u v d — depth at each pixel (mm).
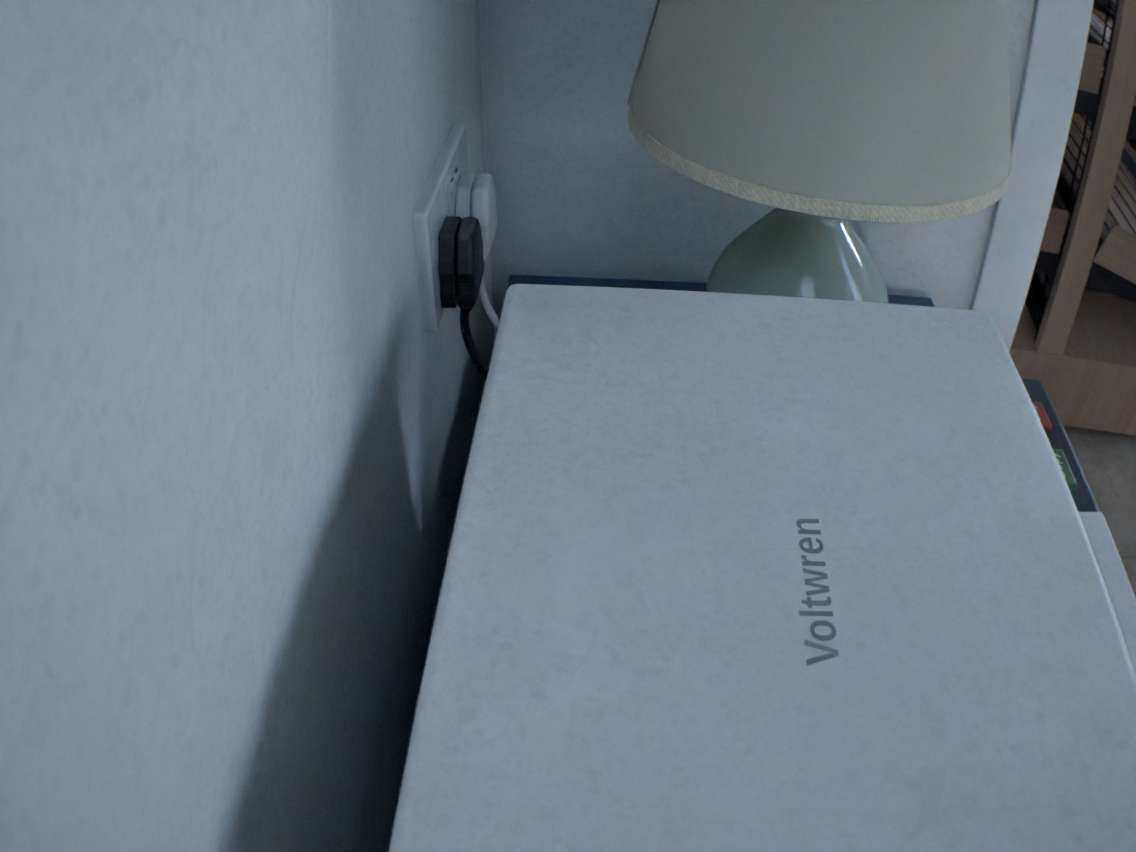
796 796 283
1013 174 766
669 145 555
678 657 327
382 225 481
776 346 472
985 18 473
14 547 176
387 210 489
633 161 806
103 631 215
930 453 410
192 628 270
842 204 508
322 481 403
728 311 495
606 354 465
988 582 350
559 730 304
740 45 494
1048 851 257
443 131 622
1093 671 313
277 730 346
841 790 284
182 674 262
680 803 283
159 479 248
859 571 357
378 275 480
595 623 339
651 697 314
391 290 510
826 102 484
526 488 393
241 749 308
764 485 395
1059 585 347
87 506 208
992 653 323
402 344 544
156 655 245
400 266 527
